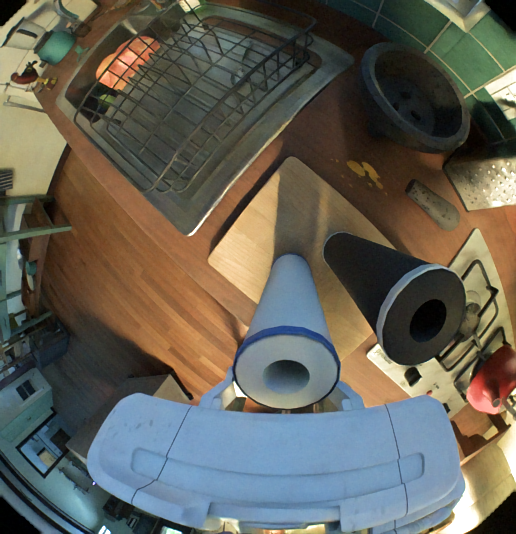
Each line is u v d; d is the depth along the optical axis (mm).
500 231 267
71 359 2014
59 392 2547
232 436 84
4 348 1204
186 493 50
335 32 246
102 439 65
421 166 290
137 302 1533
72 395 2362
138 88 317
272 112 315
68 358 2032
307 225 330
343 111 296
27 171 1038
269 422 92
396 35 165
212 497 50
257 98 318
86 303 1673
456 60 114
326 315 355
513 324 288
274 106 314
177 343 1546
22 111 607
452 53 108
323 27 247
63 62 334
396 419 77
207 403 113
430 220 307
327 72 278
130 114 336
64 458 2207
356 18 182
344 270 195
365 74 179
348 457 65
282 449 75
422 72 176
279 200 329
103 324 1679
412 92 218
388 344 99
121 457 61
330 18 214
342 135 307
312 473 60
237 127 336
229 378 136
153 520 1203
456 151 257
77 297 1689
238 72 303
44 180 1301
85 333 1785
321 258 337
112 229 1441
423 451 52
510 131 119
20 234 956
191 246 390
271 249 348
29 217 1204
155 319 1534
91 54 321
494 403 174
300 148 324
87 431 895
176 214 380
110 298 1586
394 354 100
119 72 313
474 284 302
